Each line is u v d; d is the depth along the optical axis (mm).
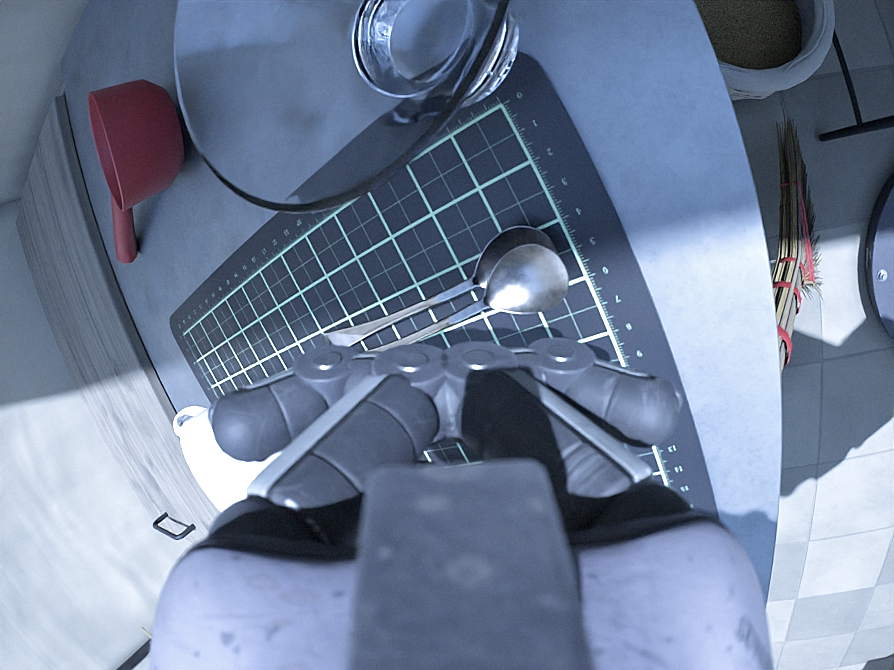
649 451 194
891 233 591
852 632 951
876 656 918
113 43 258
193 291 314
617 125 150
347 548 53
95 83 289
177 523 586
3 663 361
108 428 583
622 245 165
